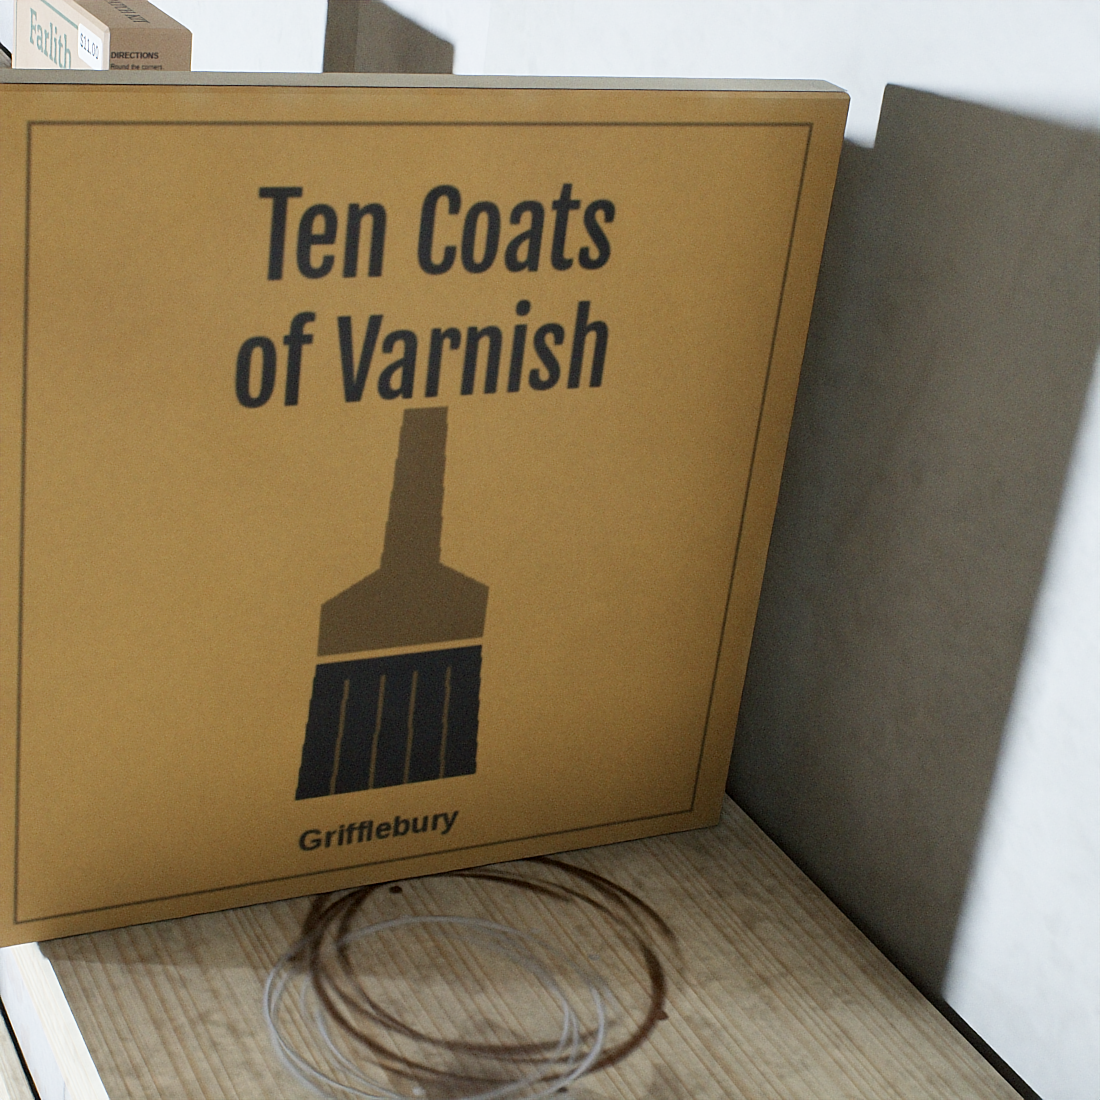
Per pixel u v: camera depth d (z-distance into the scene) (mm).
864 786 534
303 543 473
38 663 457
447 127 445
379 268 452
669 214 479
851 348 522
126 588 458
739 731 586
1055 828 469
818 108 484
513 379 479
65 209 416
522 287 470
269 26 868
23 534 442
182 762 484
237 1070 457
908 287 500
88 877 487
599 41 622
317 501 470
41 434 434
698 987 504
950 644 497
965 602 491
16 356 424
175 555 460
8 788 467
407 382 467
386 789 514
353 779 508
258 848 505
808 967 517
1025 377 465
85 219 418
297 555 474
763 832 571
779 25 538
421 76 449
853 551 529
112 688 468
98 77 414
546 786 537
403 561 487
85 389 434
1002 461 474
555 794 539
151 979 481
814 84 491
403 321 460
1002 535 477
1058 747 466
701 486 517
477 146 450
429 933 510
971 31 471
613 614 522
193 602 467
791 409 519
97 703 468
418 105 440
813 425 540
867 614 526
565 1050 476
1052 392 457
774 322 505
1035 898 478
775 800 573
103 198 418
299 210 438
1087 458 449
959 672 495
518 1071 468
